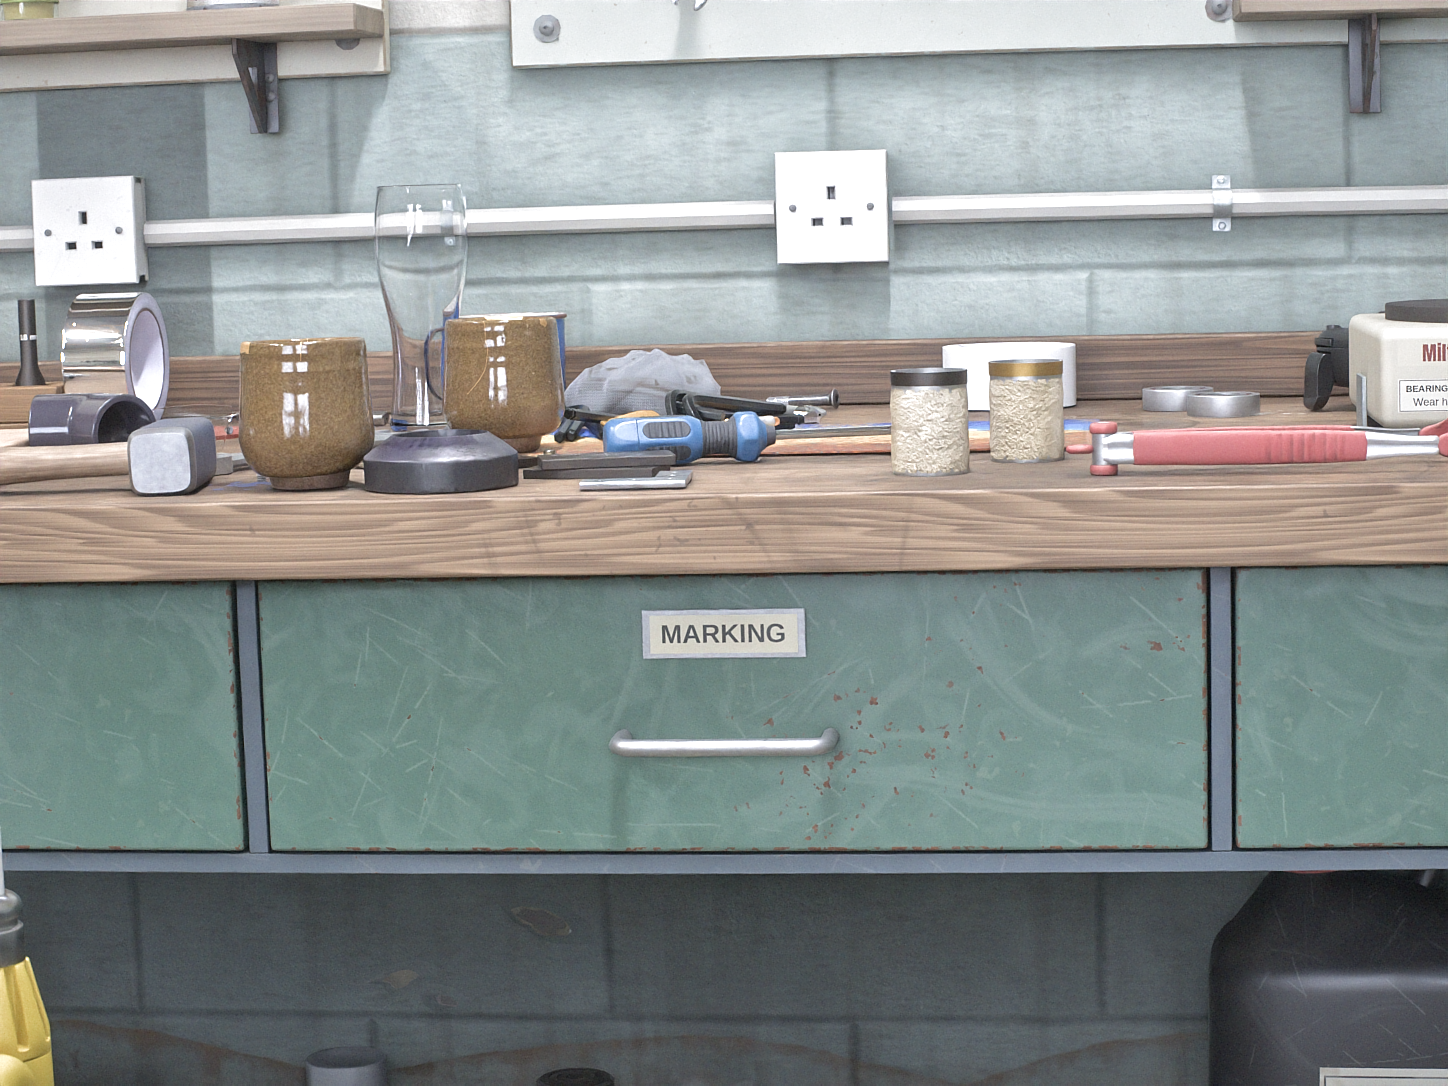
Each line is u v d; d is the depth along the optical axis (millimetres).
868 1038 2396
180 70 2348
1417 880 2148
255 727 1747
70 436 1892
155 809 1757
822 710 1701
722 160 2325
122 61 2352
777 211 2290
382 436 2019
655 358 2197
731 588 1699
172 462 1723
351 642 1730
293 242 2374
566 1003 2423
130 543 1691
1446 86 2252
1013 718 1689
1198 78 2274
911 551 1638
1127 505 1621
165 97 2372
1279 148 2273
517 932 2421
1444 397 1779
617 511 1655
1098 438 1684
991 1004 2381
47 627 1751
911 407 1708
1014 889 2367
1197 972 2358
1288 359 2272
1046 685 1684
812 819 1710
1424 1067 2087
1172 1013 2364
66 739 1758
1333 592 1659
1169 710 1678
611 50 2305
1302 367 2271
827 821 1709
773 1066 2409
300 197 2369
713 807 1716
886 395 2312
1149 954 2361
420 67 2345
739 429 1823
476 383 1896
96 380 2218
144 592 1741
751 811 1713
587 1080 2240
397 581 1722
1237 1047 2123
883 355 2309
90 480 1848
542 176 2344
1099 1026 2372
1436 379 1778
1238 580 1665
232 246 2380
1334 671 1664
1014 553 1631
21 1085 1159
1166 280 2295
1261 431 1667
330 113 2358
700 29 2295
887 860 1711
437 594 1720
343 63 2331
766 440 1832
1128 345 2285
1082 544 1626
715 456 1889
